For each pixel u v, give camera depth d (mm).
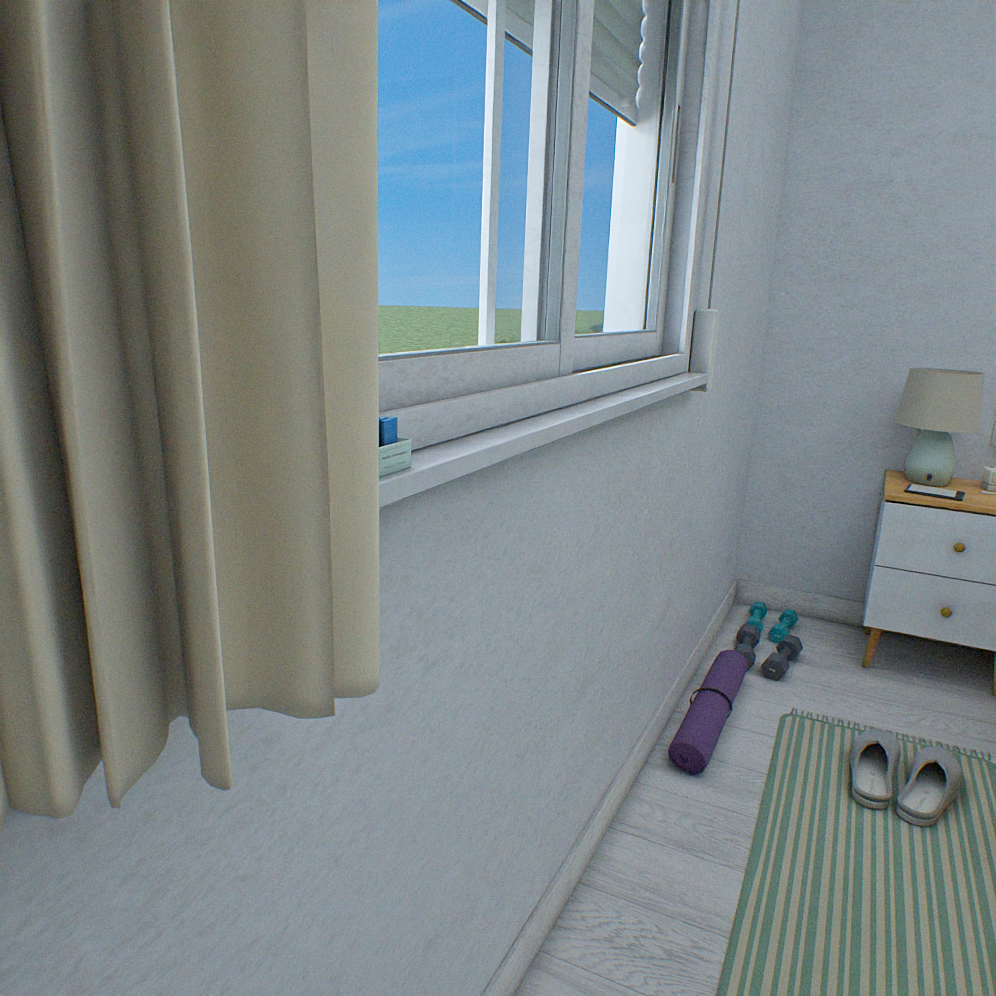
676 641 2131
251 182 355
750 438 2823
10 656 324
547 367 1062
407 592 791
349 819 756
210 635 352
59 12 283
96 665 336
